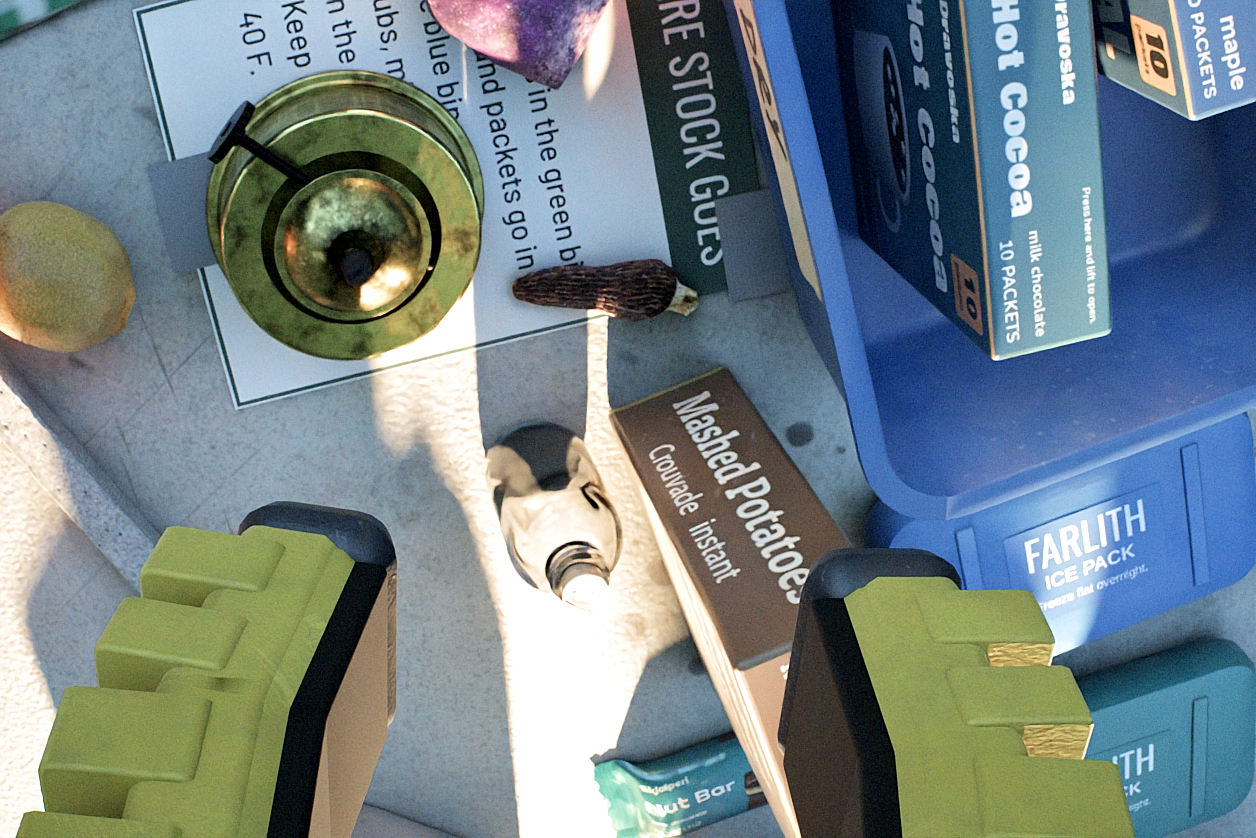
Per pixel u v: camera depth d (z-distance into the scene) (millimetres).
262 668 128
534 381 640
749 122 618
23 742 653
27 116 560
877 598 144
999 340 526
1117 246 666
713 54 604
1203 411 577
